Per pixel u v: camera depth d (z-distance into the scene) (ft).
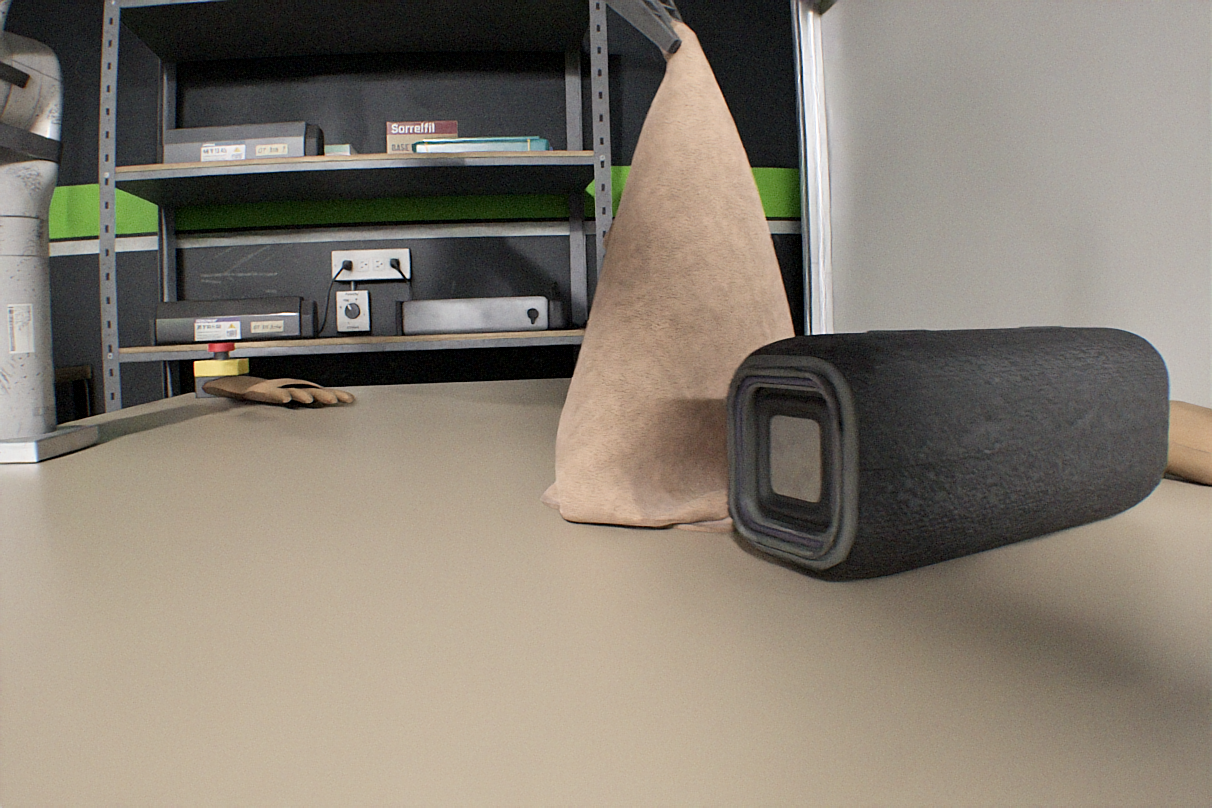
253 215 7.302
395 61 7.425
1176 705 0.568
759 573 1.005
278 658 0.759
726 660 0.743
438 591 0.970
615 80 7.750
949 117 3.618
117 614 0.867
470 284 7.644
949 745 0.557
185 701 0.655
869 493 0.867
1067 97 2.811
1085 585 0.872
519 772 0.555
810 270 4.984
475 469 1.825
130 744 0.573
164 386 7.098
